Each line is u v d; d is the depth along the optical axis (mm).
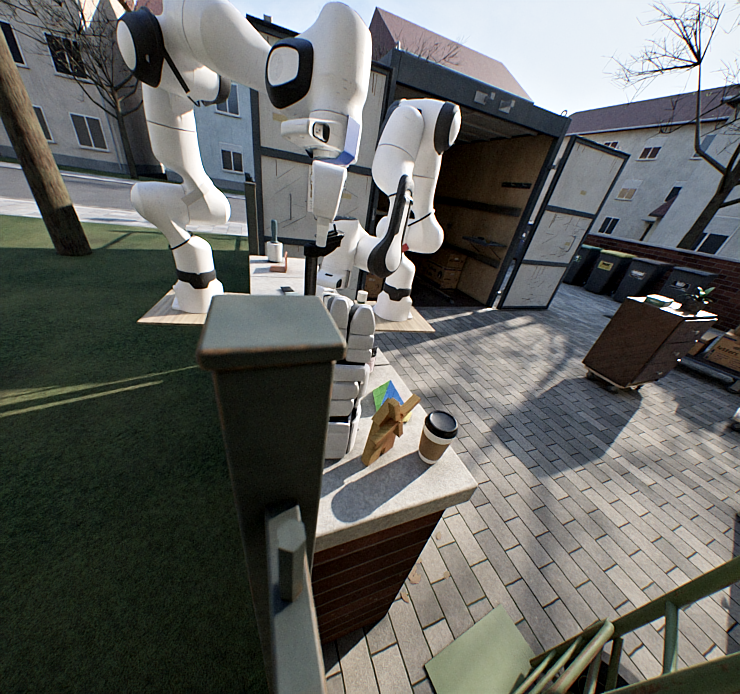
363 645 890
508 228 3789
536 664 869
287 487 185
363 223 2756
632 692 382
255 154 2167
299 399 146
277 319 143
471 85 2519
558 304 4962
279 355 122
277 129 2141
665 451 1932
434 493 505
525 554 1204
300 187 2403
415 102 726
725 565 511
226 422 138
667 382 2881
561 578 1144
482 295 4295
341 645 883
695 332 2159
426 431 523
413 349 2676
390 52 2231
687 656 988
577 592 1109
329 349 130
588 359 2644
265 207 2394
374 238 731
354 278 3046
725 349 2896
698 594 543
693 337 2261
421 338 2913
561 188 3344
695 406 2536
